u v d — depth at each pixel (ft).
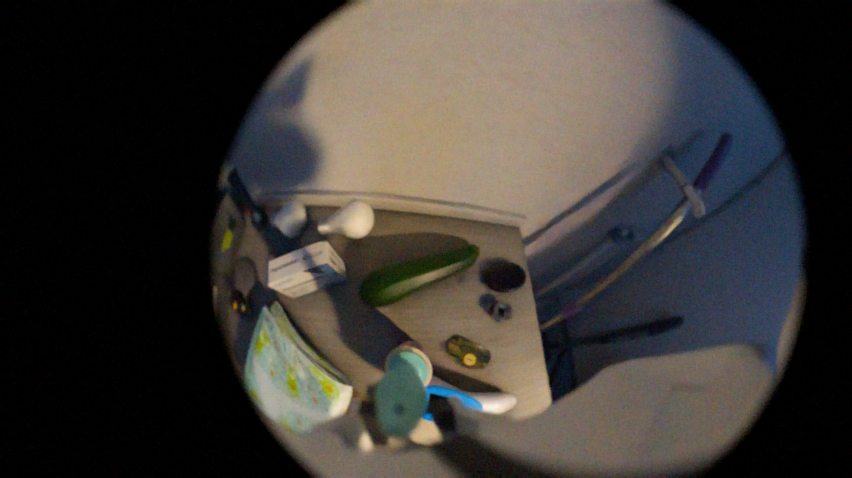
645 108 0.454
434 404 0.178
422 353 0.401
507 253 1.119
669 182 0.953
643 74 0.294
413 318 0.695
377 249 0.730
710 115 0.296
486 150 0.695
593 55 0.283
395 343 0.602
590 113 0.537
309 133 0.265
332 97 0.213
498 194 0.986
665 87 0.306
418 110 0.444
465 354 0.690
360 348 0.502
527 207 1.143
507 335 0.881
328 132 0.329
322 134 0.316
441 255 0.767
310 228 0.529
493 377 0.737
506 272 0.989
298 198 0.457
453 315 0.797
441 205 0.917
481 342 0.800
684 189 0.607
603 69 0.332
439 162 0.702
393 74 0.272
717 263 1.464
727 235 1.281
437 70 0.320
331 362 0.383
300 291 0.375
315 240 0.536
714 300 1.433
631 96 0.417
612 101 0.464
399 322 0.654
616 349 3.067
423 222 0.924
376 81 0.266
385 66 0.229
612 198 1.138
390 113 0.410
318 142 0.333
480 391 0.673
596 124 0.589
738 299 0.977
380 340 0.571
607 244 1.693
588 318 3.920
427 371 0.372
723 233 1.356
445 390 0.428
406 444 0.355
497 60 0.327
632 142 0.663
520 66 0.355
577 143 0.696
